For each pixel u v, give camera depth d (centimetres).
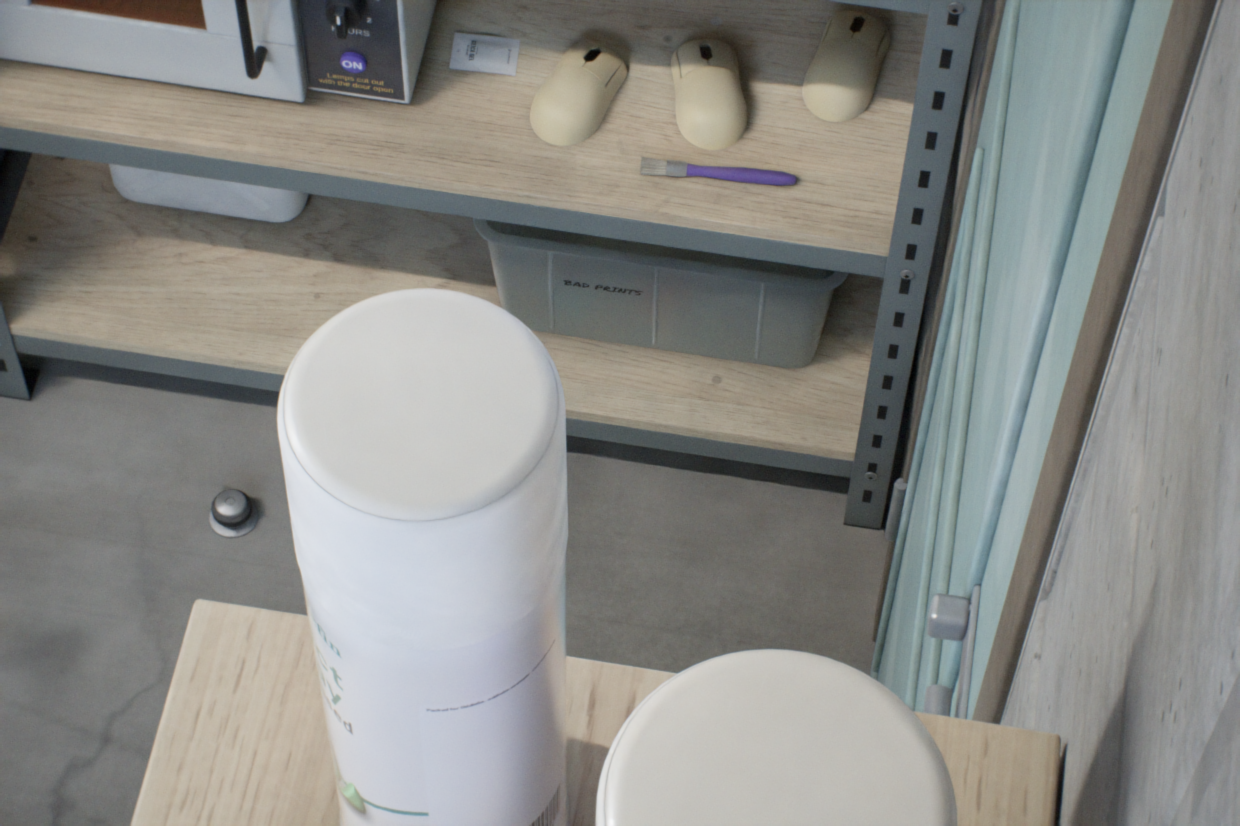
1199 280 60.3
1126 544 66.9
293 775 72.7
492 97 240.7
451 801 64.6
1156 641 58.6
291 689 73.9
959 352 175.1
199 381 279.4
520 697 61.6
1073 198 94.6
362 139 238.0
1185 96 67.1
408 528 54.0
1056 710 78.0
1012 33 162.9
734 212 234.9
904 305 239.7
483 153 237.6
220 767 72.7
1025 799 72.8
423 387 55.3
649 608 267.2
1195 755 51.0
